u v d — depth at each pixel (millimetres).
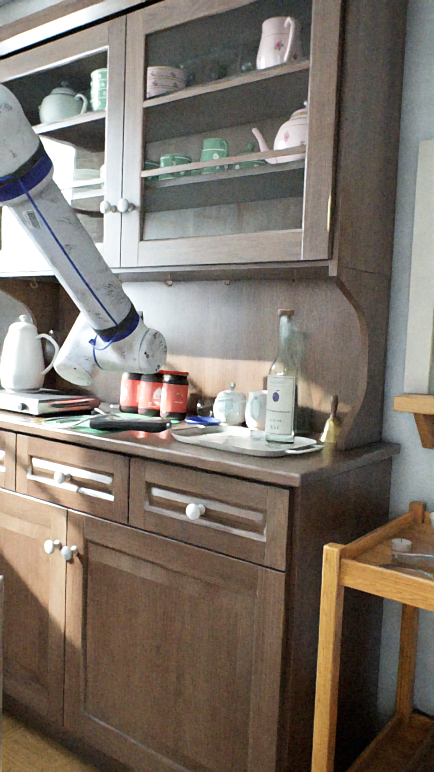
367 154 1398
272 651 1255
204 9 1483
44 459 1664
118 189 1674
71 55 1760
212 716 1355
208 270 1552
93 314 1332
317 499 1280
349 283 1380
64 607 1632
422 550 1308
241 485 1283
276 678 1252
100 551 1550
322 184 1322
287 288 1710
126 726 1519
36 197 1136
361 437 1491
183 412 1783
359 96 1347
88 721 1596
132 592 1484
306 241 1350
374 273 1476
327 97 1307
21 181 1095
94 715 1592
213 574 1336
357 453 1405
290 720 1267
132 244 1653
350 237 1366
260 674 1275
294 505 1234
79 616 1599
